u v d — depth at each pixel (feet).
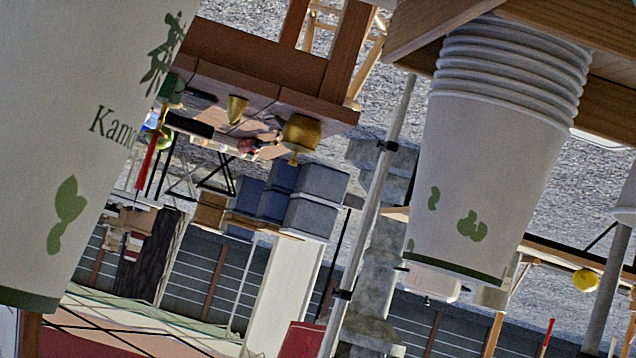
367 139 25.930
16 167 0.878
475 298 13.570
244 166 40.067
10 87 0.869
